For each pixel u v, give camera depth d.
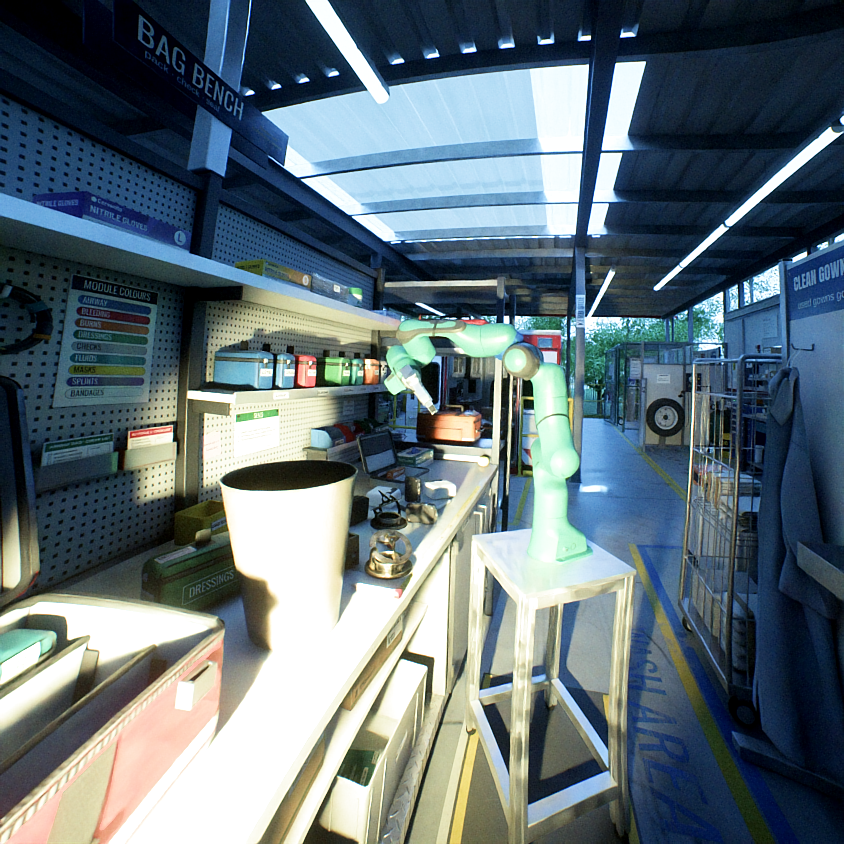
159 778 0.390
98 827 0.346
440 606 1.387
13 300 0.703
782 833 1.156
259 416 1.395
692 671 1.659
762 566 1.214
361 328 2.182
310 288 1.405
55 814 0.316
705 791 1.212
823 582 0.916
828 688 1.098
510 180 4.269
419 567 0.961
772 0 1.901
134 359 0.923
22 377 0.717
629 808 1.146
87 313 0.814
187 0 2.033
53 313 0.757
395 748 1.002
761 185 3.120
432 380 6.513
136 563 0.849
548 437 1.237
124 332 0.896
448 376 6.561
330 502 0.669
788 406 1.222
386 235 6.105
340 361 1.594
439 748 1.289
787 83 2.426
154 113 2.405
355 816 0.863
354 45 1.863
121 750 0.352
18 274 0.709
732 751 1.331
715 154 3.356
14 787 0.377
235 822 0.396
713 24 2.036
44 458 0.721
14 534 0.530
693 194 4.112
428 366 6.545
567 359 12.577
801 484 1.138
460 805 1.127
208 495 1.152
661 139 3.154
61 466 0.746
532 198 4.507
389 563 0.894
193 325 1.064
